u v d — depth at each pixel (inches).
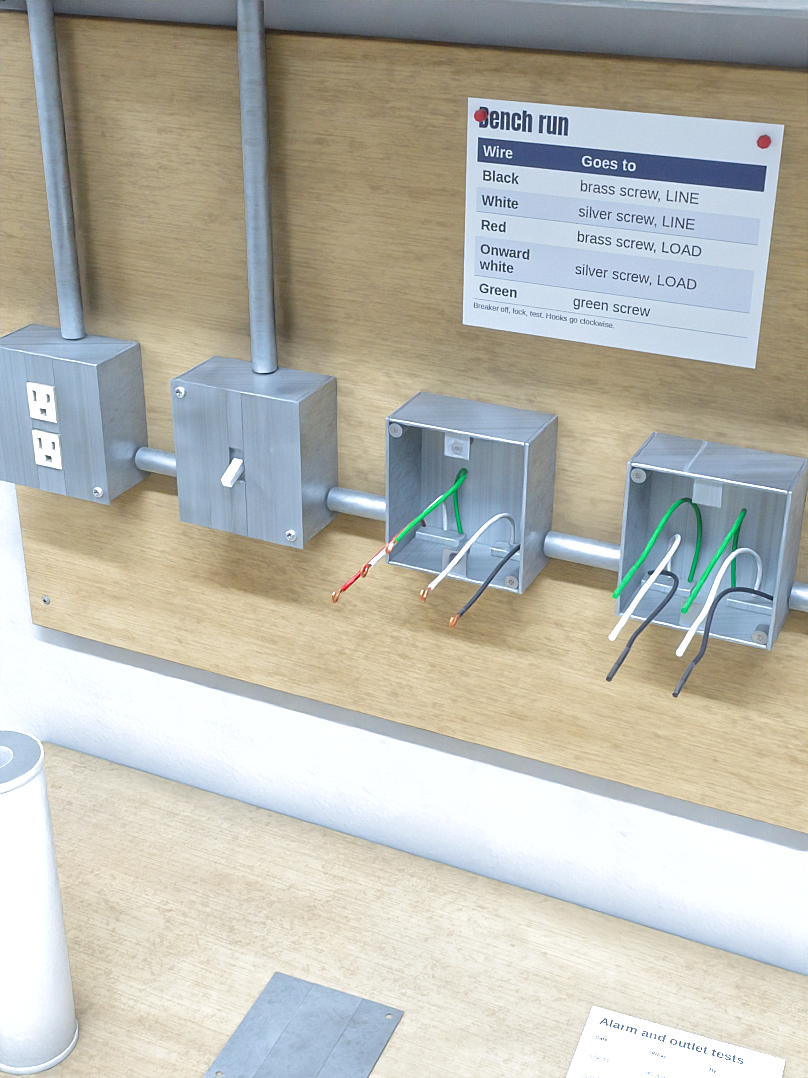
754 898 43.77
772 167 34.13
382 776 48.25
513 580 39.27
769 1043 41.53
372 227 39.29
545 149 36.31
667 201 35.52
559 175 36.43
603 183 36.03
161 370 44.35
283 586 45.74
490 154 36.99
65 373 43.02
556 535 39.97
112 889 47.23
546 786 45.46
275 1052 41.03
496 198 37.40
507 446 40.14
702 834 43.65
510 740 44.33
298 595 45.62
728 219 35.06
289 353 42.09
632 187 35.75
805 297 35.04
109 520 47.80
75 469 44.40
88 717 53.29
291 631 46.35
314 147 39.07
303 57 38.15
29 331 45.09
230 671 48.20
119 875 47.85
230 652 47.86
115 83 40.94
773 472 35.86
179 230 42.01
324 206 39.66
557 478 39.96
